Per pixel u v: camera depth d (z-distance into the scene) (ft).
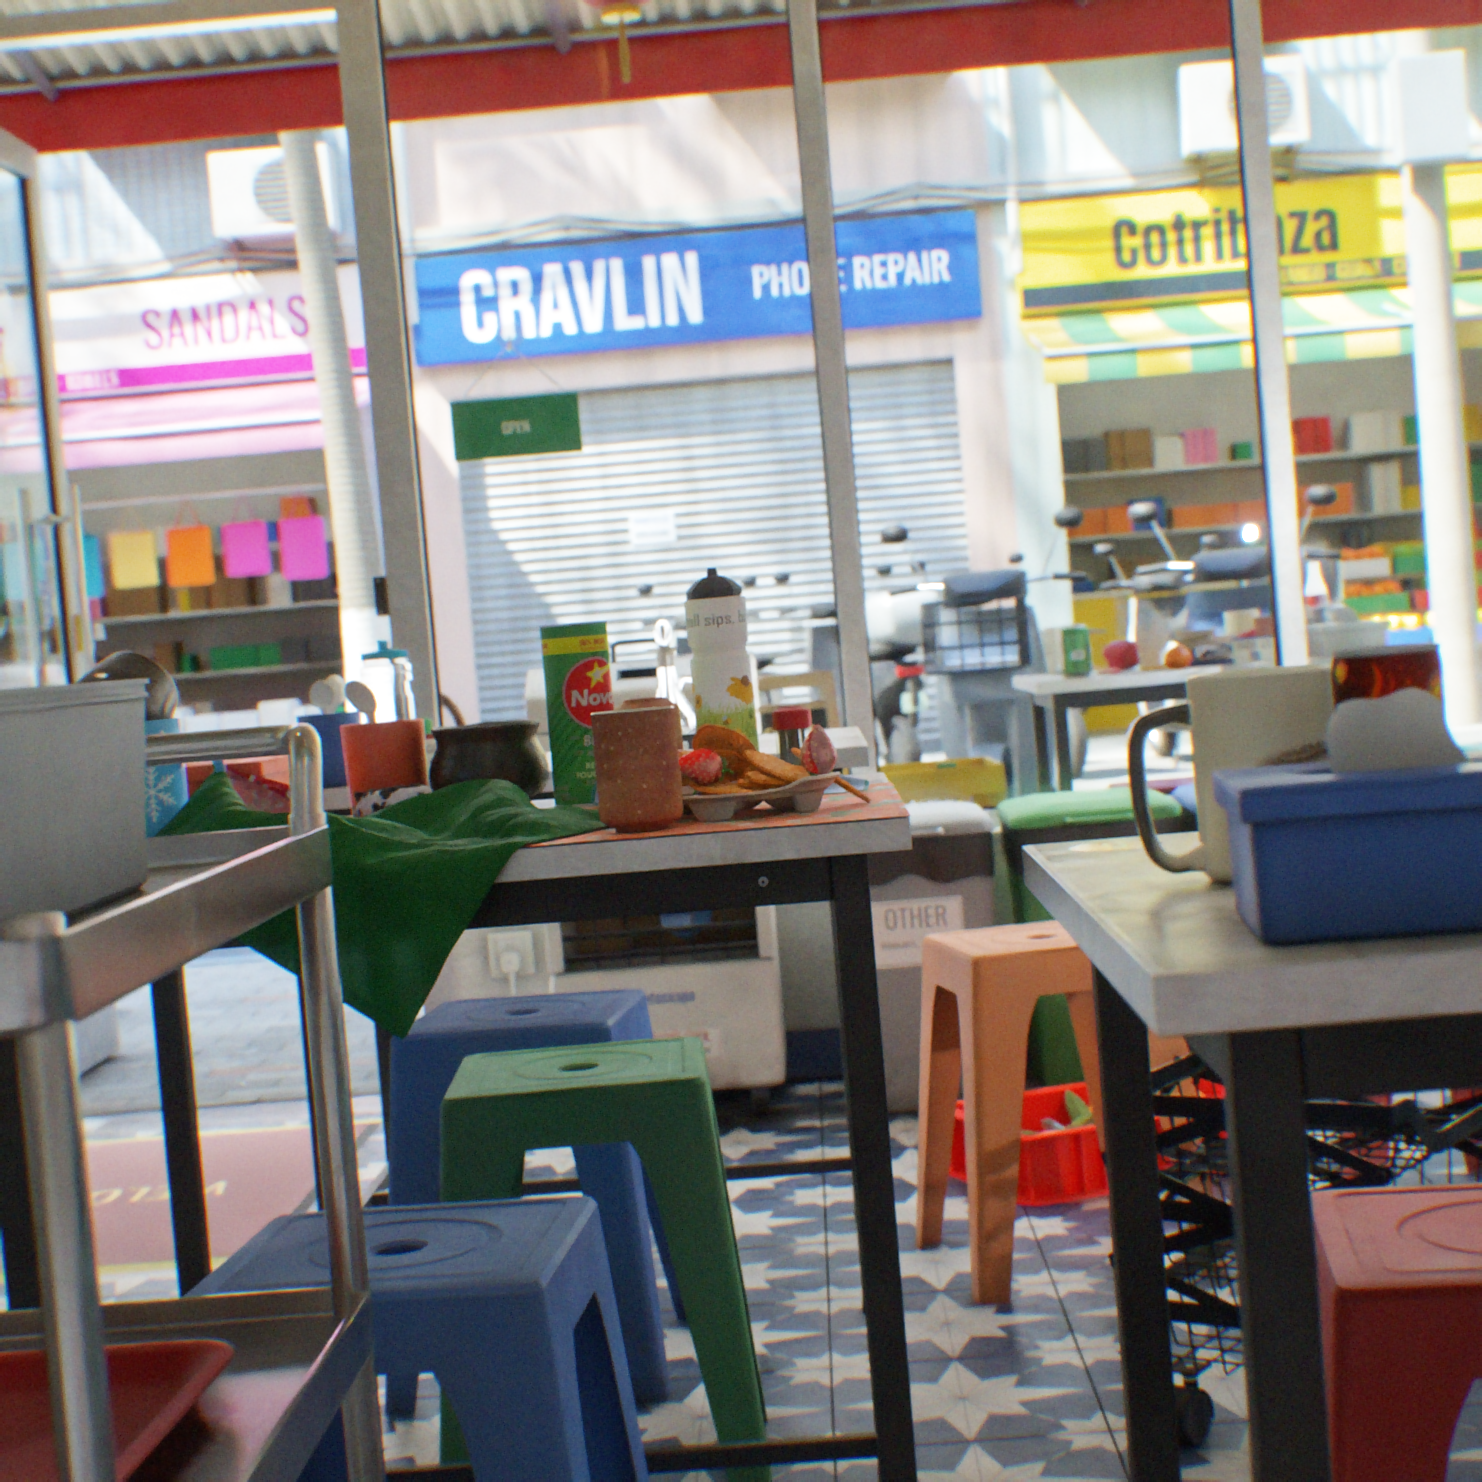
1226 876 4.224
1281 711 4.154
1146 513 27.247
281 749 5.397
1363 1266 5.216
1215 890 4.159
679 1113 8.100
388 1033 12.020
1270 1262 3.408
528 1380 5.633
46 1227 3.353
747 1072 14.665
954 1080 11.394
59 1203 3.351
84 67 21.160
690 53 21.328
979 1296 10.373
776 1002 14.659
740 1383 8.065
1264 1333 3.413
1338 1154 7.955
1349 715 3.569
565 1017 9.670
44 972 3.336
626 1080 8.138
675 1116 8.099
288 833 5.270
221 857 5.275
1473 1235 5.403
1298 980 3.275
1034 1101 13.113
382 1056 12.026
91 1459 3.368
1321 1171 8.339
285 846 4.787
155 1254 12.451
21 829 4.054
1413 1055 3.406
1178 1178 8.929
